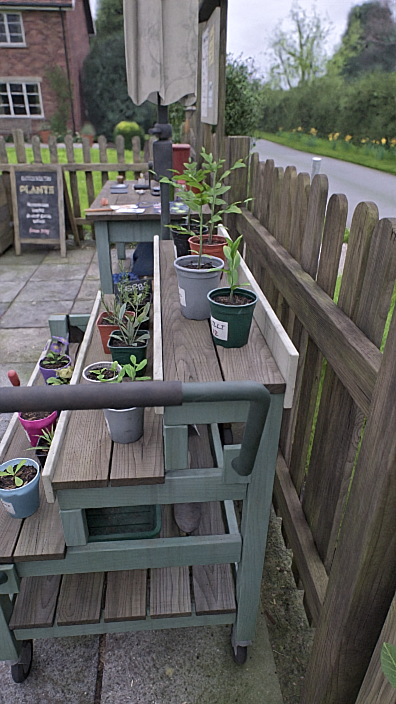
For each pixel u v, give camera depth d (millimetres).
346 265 855
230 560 906
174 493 803
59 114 17378
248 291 796
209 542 879
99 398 514
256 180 1602
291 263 1142
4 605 922
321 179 978
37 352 2558
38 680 1090
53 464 767
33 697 1058
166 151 1717
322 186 976
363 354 717
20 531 885
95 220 2081
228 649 1156
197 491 805
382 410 575
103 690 1072
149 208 2199
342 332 790
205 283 844
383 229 710
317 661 866
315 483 1074
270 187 1444
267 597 1284
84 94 18466
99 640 1174
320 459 1034
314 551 1063
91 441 838
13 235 4509
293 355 665
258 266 1615
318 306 904
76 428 872
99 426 878
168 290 1036
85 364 1090
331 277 946
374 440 600
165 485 792
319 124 19181
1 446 1070
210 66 2057
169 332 841
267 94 29405
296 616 1237
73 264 4007
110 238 2177
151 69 1508
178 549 877
